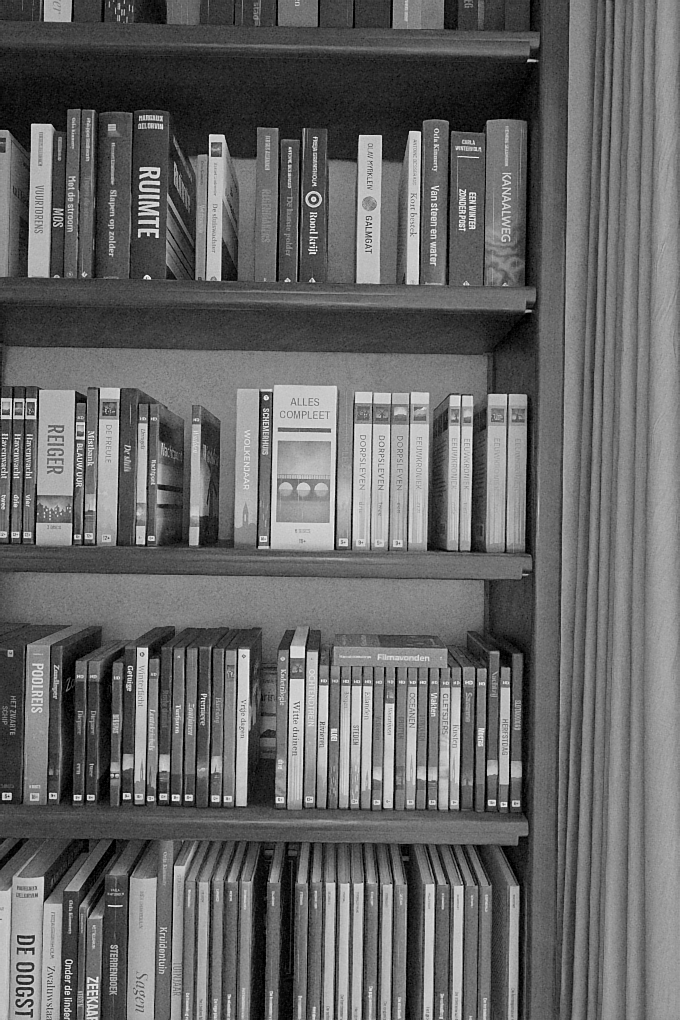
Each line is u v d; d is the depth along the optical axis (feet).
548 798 2.513
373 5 2.668
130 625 3.397
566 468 3.414
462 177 2.657
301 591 3.402
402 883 2.611
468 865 2.741
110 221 2.654
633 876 2.452
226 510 3.406
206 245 2.666
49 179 2.655
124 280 2.539
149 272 2.660
